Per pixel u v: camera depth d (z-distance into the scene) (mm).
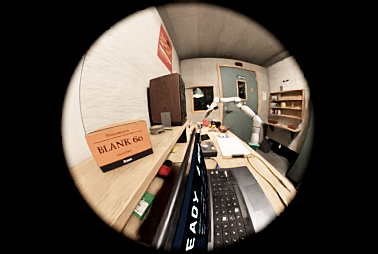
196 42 782
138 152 110
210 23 349
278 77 597
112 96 161
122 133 86
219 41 689
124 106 223
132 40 139
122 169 78
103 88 118
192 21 341
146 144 122
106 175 55
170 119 370
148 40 235
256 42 407
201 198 86
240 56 957
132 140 100
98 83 95
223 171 249
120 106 203
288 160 548
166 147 161
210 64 1074
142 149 116
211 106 937
